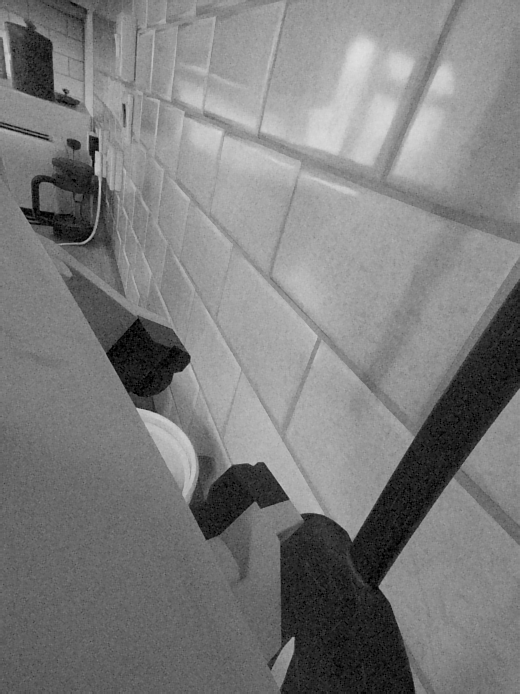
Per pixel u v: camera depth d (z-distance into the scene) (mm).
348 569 98
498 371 68
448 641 149
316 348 223
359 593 94
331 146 214
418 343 159
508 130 133
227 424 334
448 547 148
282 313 256
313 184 228
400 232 169
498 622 134
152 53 630
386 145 179
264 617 50
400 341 167
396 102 175
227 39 353
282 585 114
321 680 98
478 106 142
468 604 142
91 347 51
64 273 81
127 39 744
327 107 219
